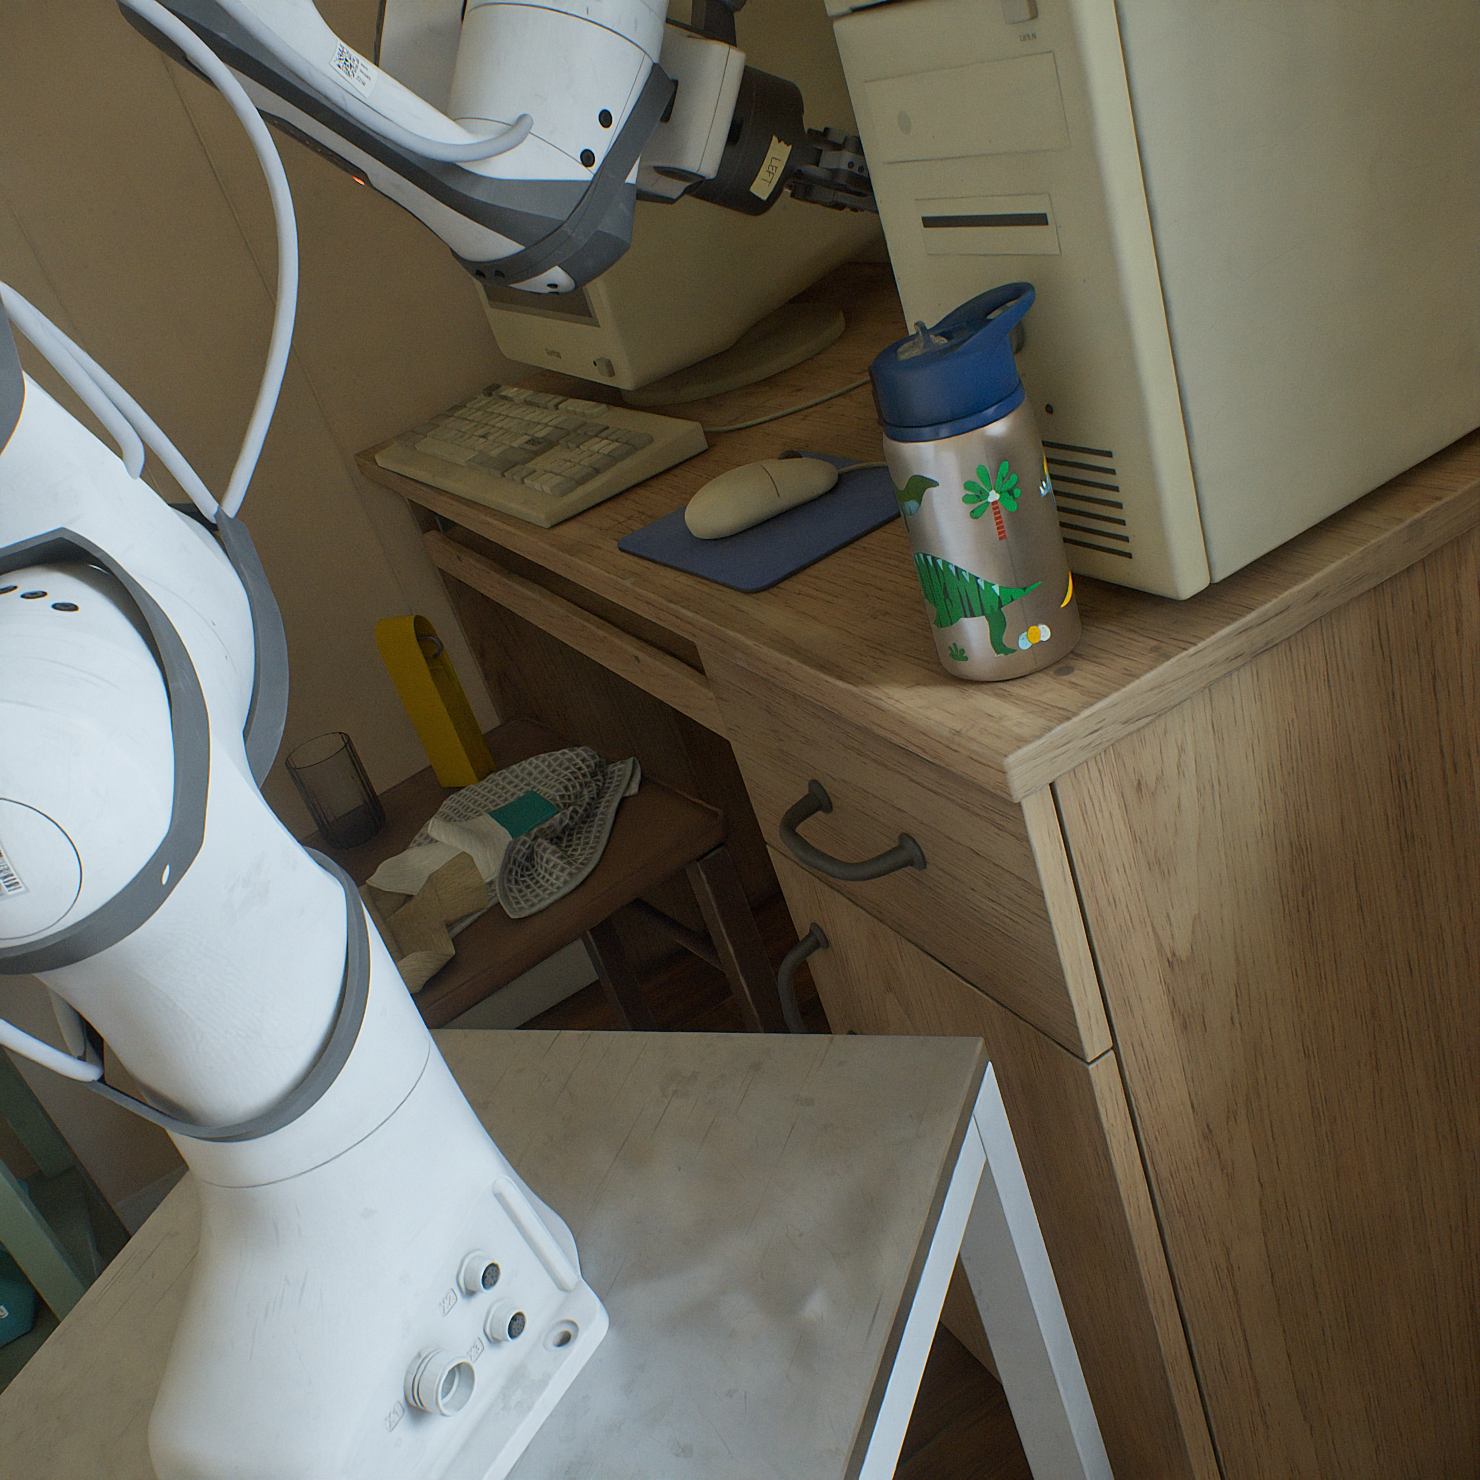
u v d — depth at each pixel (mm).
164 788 475
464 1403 613
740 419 1300
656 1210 729
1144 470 719
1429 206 746
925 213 767
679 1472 601
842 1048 788
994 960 833
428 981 1235
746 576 972
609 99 721
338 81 647
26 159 1447
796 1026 1081
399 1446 609
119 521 559
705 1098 787
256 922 549
